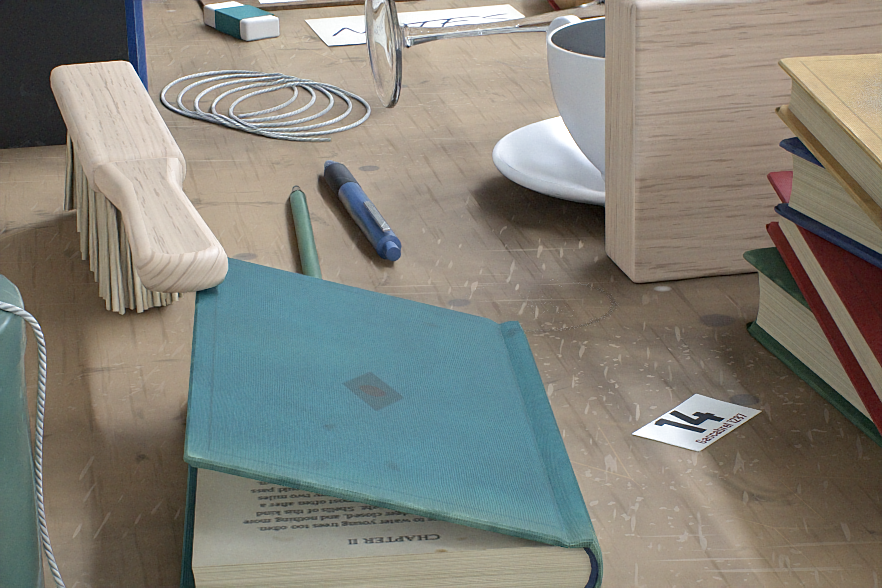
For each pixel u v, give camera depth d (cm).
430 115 109.8
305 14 133.5
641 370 76.1
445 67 119.5
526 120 108.4
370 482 58.6
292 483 57.4
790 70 75.6
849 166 69.9
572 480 62.4
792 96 77.4
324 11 134.2
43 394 55.9
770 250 78.7
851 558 61.9
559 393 74.3
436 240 90.5
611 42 84.2
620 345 78.4
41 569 57.5
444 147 104.1
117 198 77.0
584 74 91.5
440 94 113.8
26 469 55.8
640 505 65.6
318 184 98.7
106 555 63.3
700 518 64.7
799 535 63.4
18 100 105.2
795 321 76.3
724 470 67.9
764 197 84.5
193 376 62.4
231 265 73.1
